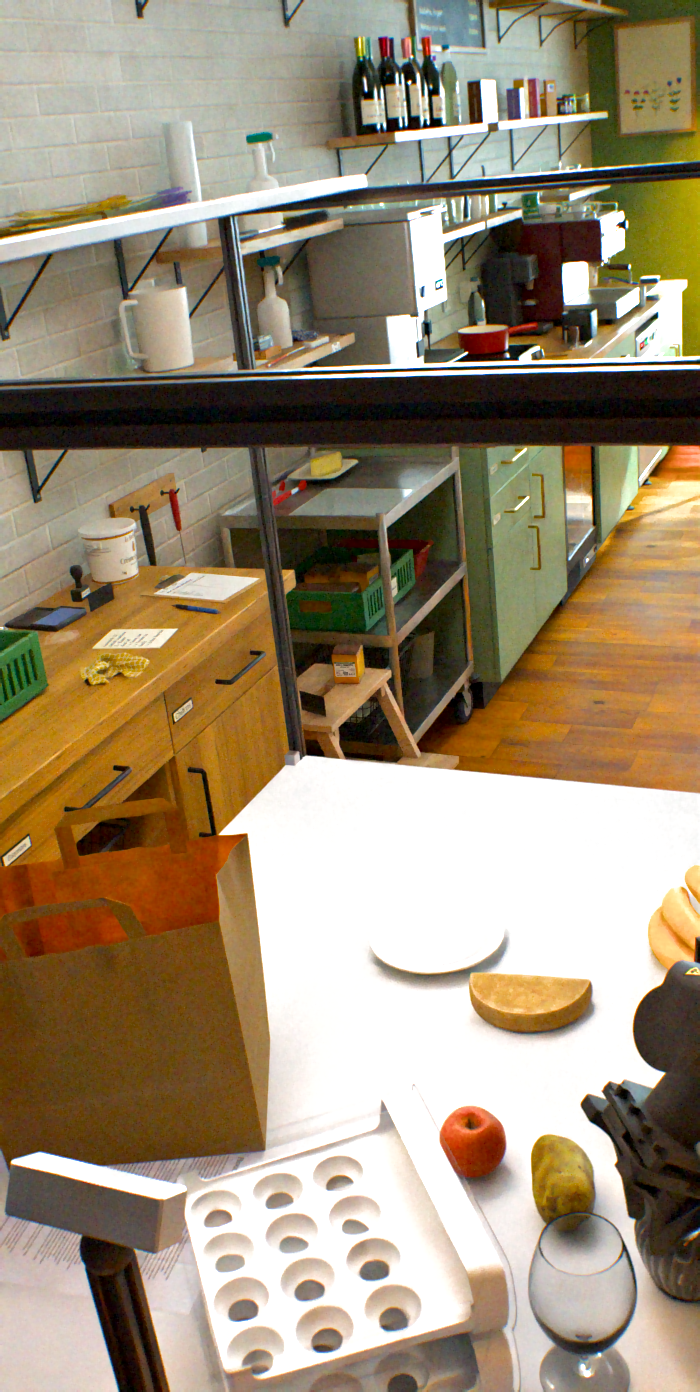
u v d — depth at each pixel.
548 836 1.796
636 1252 1.124
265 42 3.736
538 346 4.996
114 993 1.203
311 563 3.904
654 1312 1.064
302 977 1.554
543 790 1.919
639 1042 0.855
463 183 1.618
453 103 4.802
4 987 1.188
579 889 1.666
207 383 0.385
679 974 0.846
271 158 3.582
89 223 1.170
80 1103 1.255
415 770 2.022
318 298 4.006
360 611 3.566
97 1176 0.639
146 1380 0.684
